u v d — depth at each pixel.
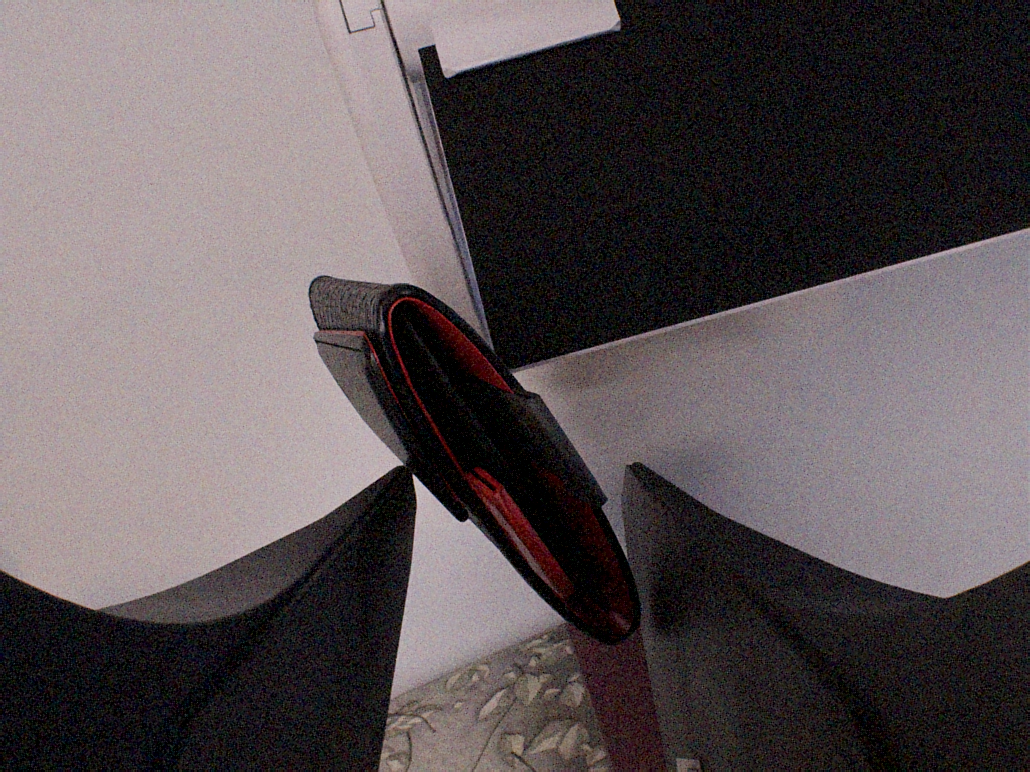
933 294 0.346
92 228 0.368
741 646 0.077
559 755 0.258
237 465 0.350
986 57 0.185
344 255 0.361
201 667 0.057
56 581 0.347
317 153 0.368
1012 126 0.175
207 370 0.357
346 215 0.363
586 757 0.252
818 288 0.163
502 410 0.121
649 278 0.169
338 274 0.360
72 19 0.383
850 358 0.344
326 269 0.360
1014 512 0.332
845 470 0.338
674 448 0.342
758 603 0.073
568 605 0.119
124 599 0.345
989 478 0.334
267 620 0.070
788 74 0.191
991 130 0.175
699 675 0.094
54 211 0.370
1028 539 0.330
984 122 0.176
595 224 0.178
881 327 0.345
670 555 0.105
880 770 0.051
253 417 0.353
